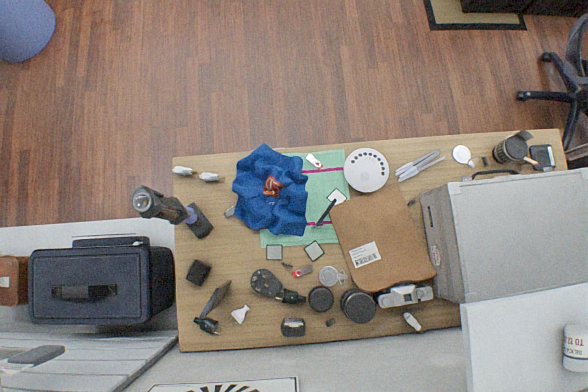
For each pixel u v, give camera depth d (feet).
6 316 3.631
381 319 2.881
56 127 5.968
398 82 6.071
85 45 6.259
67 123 5.979
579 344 1.263
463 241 2.426
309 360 2.461
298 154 3.133
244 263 2.970
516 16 6.317
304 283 2.938
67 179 5.795
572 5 6.064
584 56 6.192
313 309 2.746
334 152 3.136
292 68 6.128
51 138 5.931
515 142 2.871
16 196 5.746
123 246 3.020
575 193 2.481
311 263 2.967
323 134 5.907
